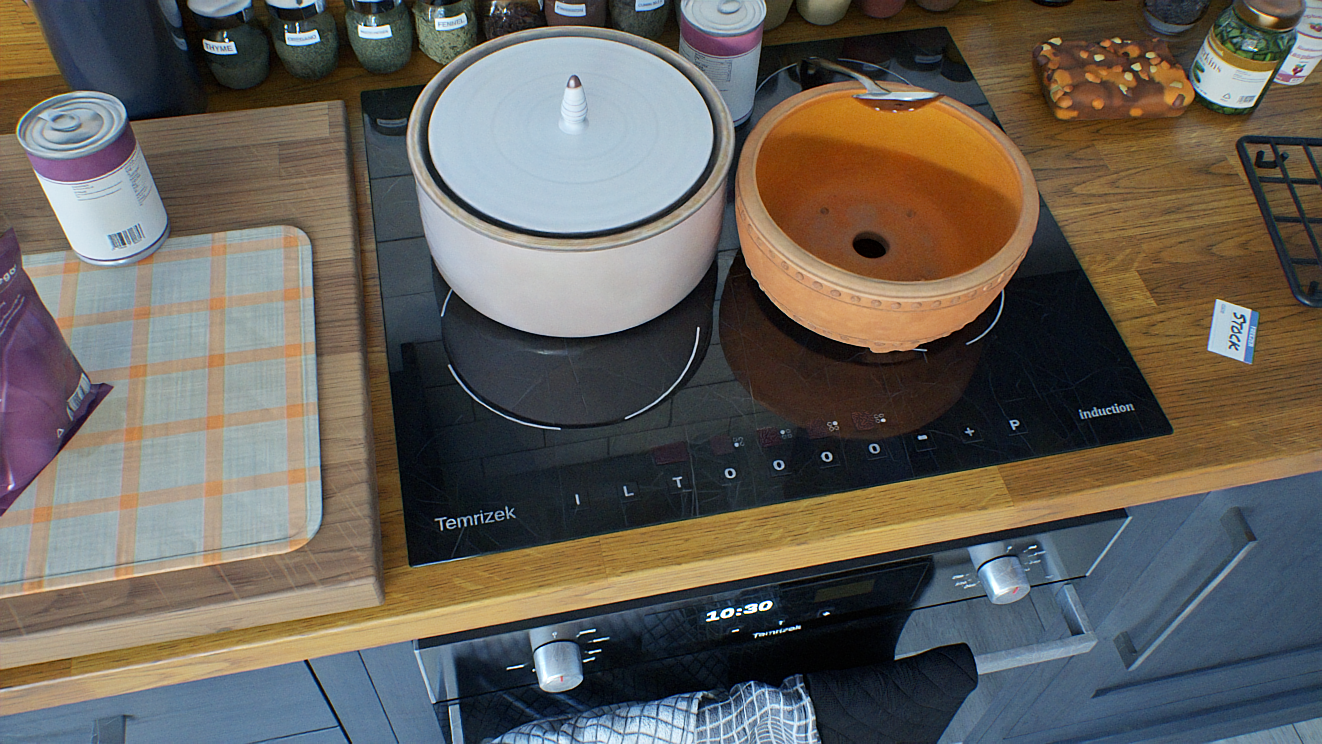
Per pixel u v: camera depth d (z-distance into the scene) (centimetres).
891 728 102.3
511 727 105.1
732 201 104.0
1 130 106.3
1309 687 164.1
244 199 96.1
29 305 75.1
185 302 89.1
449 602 80.7
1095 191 107.1
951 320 89.5
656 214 86.5
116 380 84.6
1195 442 91.1
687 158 89.7
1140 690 146.4
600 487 86.1
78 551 76.5
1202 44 113.2
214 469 80.5
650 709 96.7
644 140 90.4
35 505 78.4
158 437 81.9
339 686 92.8
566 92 87.8
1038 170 108.5
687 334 94.9
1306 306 99.9
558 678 90.6
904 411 91.2
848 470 87.8
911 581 97.8
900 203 101.6
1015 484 88.2
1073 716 149.5
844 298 86.9
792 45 117.1
